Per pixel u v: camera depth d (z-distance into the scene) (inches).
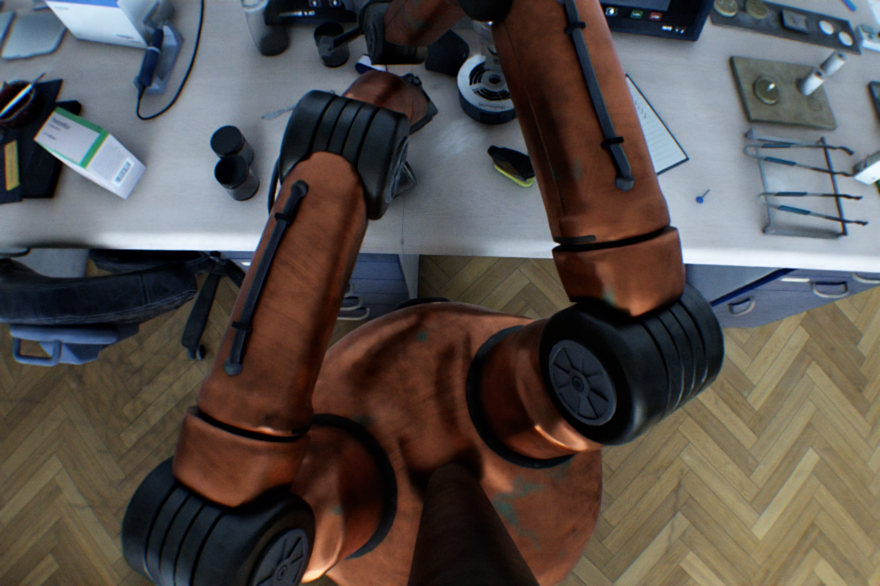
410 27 20.10
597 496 19.81
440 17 18.48
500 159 34.07
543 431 16.21
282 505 12.56
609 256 12.71
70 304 30.19
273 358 12.71
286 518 12.59
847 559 62.42
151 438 64.96
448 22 19.07
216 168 32.08
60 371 66.74
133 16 34.68
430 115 25.95
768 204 34.08
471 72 36.48
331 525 15.24
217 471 11.70
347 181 14.37
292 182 14.20
